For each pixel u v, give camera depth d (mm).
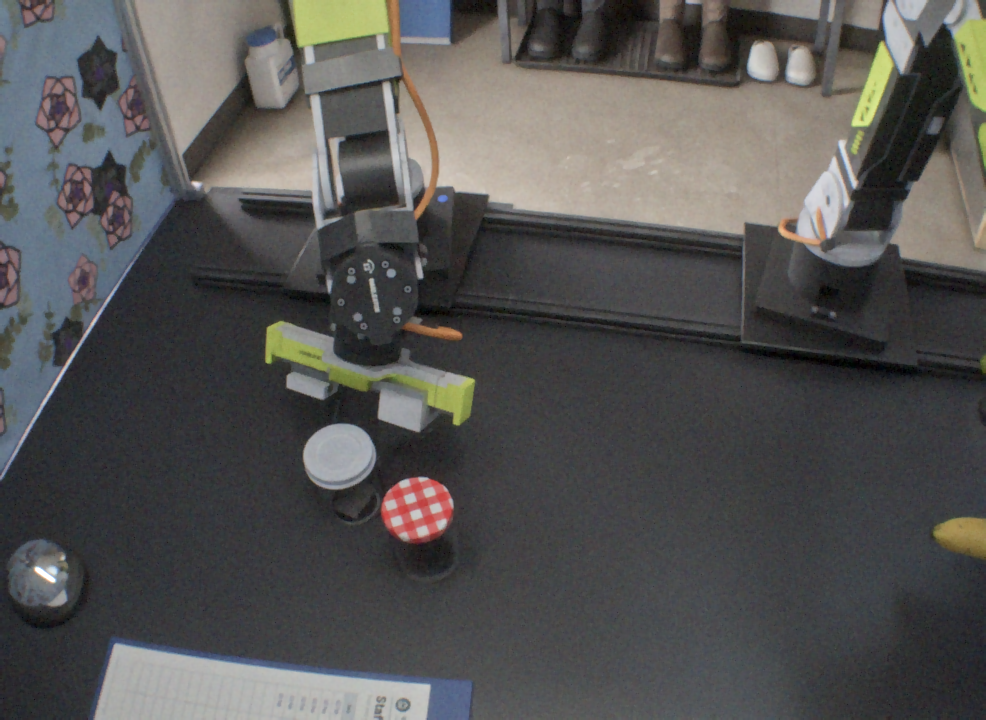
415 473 797
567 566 725
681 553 725
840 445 784
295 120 2697
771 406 821
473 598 710
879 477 757
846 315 838
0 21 708
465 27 3047
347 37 626
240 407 861
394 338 694
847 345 831
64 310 901
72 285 910
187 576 734
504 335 904
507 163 2458
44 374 877
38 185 823
